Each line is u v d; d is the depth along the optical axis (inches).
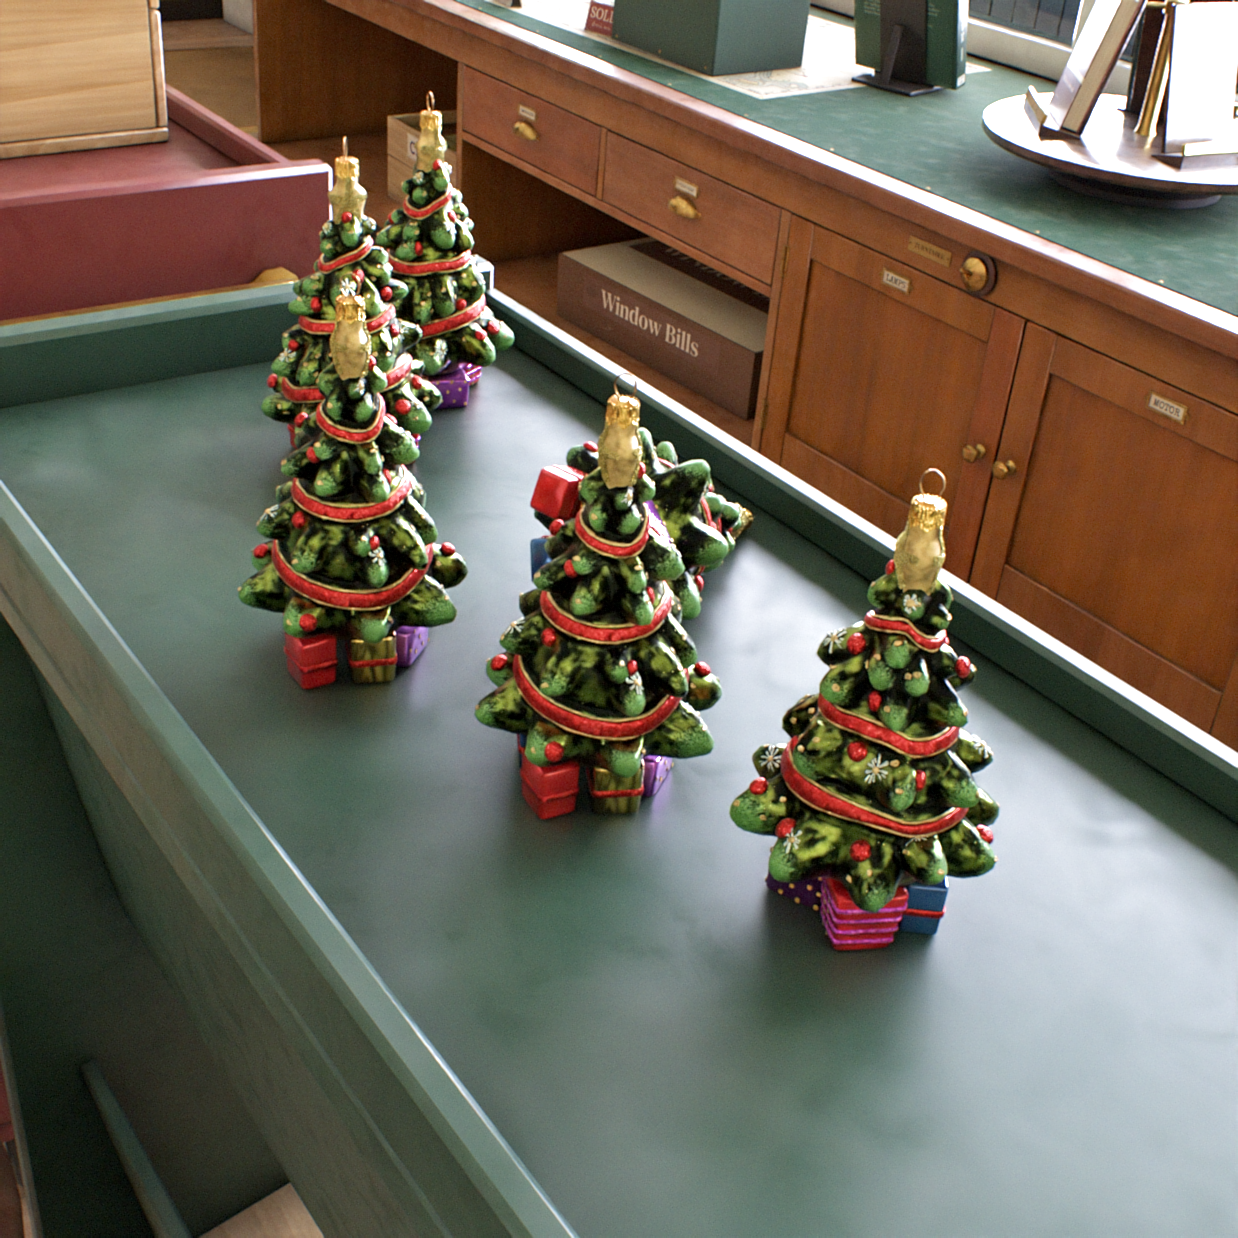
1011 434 88.40
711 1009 19.95
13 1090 42.18
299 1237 48.90
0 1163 32.77
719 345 112.09
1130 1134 18.73
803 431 103.43
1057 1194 17.91
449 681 25.71
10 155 47.32
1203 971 21.21
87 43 47.18
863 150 96.67
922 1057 19.52
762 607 28.44
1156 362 79.34
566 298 125.04
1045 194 91.42
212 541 28.98
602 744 21.99
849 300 96.79
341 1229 30.49
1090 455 84.60
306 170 44.10
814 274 98.78
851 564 29.69
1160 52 90.91
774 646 27.35
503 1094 18.54
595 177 114.86
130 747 22.65
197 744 21.41
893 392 95.67
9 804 37.78
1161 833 23.69
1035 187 92.51
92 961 41.54
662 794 23.60
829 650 20.08
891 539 29.16
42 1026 41.60
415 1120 16.77
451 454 32.75
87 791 36.78
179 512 29.81
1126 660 85.72
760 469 31.34
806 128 100.15
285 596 24.69
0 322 39.15
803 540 30.70
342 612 24.40
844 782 20.02
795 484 30.80
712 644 27.25
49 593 24.50
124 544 28.65
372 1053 17.36
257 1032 29.21
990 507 91.10
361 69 163.65
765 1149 18.14
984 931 21.56
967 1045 19.75
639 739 22.07
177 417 33.27
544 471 25.87
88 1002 42.13
